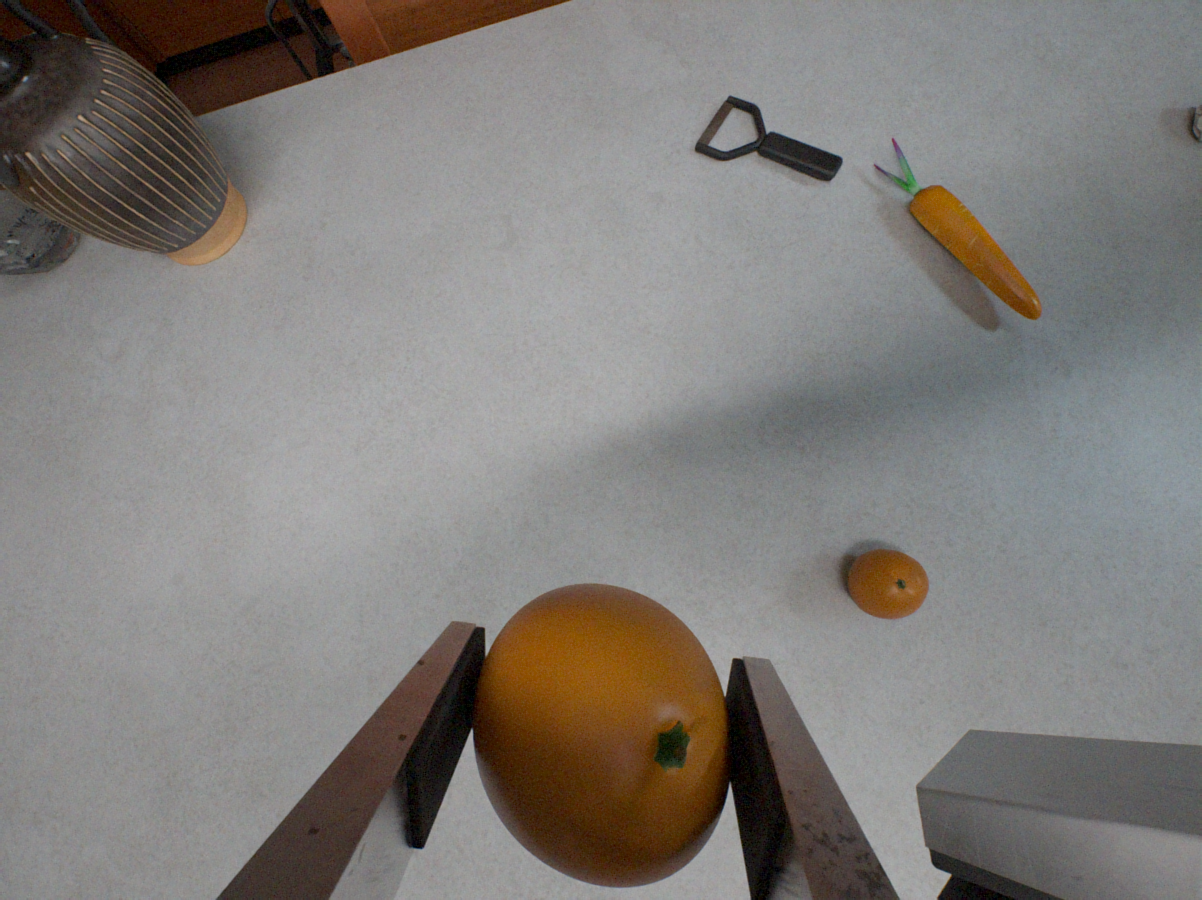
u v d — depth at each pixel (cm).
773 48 48.0
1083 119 43.3
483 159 48.6
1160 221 40.8
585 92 49.1
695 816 7.3
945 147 44.1
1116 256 40.5
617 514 40.3
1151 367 38.5
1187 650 34.4
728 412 41.1
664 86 48.3
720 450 40.5
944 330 40.7
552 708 7.5
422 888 36.1
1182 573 35.4
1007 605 36.1
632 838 7.0
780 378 41.2
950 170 43.6
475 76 50.8
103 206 38.0
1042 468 37.8
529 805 7.4
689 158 46.4
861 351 41.0
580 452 41.6
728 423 40.9
